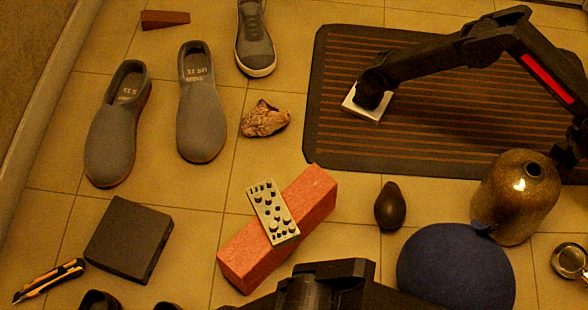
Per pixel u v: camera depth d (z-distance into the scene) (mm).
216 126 1098
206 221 1017
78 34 1188
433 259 905
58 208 965
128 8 1315
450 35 1026
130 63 1147
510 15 971
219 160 1104
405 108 1266
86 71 1175
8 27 897
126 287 904
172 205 1023
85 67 1181
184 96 1101
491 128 1272
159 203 1019
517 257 1083
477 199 1072
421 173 1167
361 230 1066
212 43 1292
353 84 1284
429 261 906
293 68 1287
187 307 907
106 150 1004
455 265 891
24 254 893
